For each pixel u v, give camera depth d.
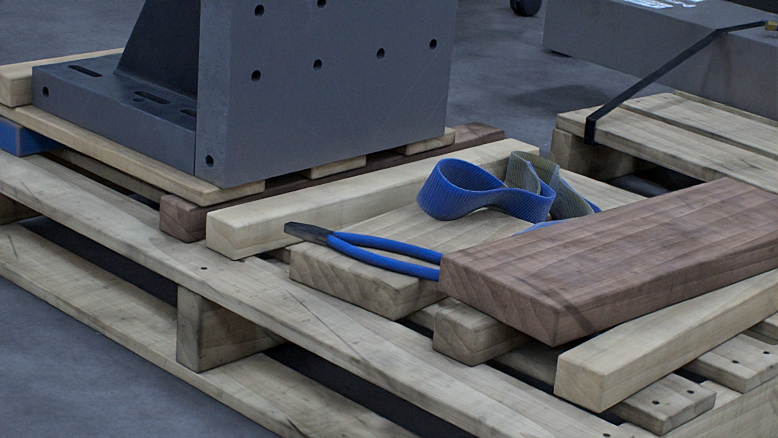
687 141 2.139
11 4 3.066
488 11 3.375
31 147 1.808
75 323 1.663
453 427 1.506
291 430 1.444
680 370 1.676
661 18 2.407
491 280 1.359
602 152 2.265
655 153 2.093
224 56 1.534
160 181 1.617
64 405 1.484
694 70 2.377
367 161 1.769
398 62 1.723
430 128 1.802
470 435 1.493
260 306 1.448
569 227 1.501
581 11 2.530
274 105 1.597
